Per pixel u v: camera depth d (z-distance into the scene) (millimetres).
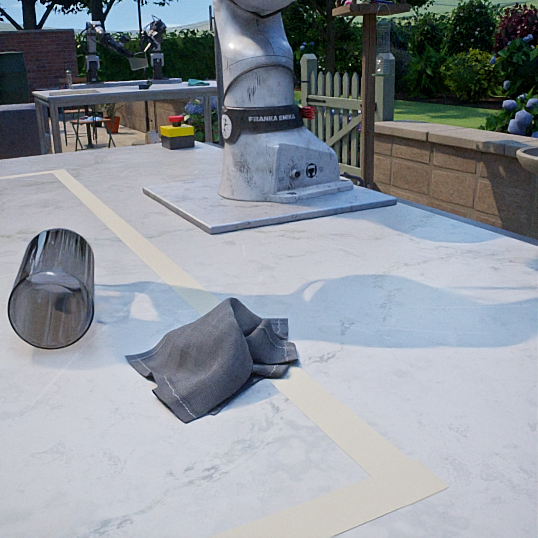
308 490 340
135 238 822
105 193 1099
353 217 894
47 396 443
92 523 318
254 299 609
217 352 439
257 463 365
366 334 527
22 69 9989
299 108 994
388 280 648
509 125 3742
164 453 376
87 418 415
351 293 616
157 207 986
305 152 969
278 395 438
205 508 328
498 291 609
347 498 332
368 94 3391
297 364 480
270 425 402
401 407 417
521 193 3222
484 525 308
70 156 1533
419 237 791
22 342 529
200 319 475
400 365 473
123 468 363
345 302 595
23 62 10023
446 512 318
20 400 438
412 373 461
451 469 352
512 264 684
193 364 452
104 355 503
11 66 9839
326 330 537
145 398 438
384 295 609
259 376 461
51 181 1226
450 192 3710
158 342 524
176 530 313
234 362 432
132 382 460
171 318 571
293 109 951
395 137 4086
